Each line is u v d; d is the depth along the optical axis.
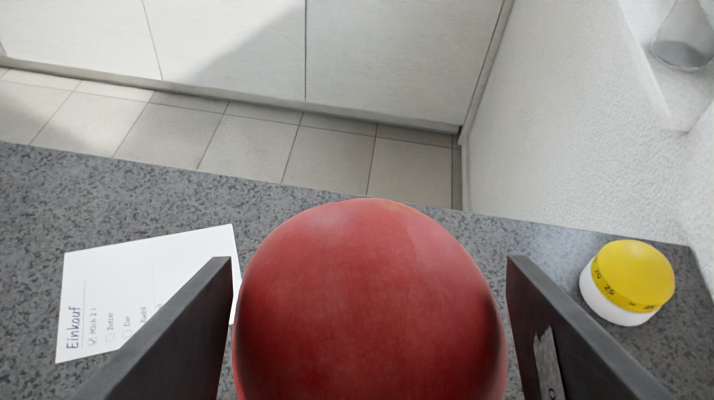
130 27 1.715
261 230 0.483
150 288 0.432
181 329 0.086
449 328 0.099
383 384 0.093
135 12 1.668
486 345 0.104
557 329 0.085
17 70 1.998
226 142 1.832
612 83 0.758
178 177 0.518
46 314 0.409
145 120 1.872
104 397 0.061
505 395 0.398
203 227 0.479
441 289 0.102
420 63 1.675
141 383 0.071
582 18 0.920
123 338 0.401
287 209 0.503
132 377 0.068
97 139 1.787
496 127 1.462
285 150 1.831
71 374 0.380
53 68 1.980
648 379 0.064
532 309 0.098
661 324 0.453
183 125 1.872
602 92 0.788
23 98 1.894
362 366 0.094
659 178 0.597
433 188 1.770
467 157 1.810
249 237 0.476
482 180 1.538
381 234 0.106
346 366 0.095
